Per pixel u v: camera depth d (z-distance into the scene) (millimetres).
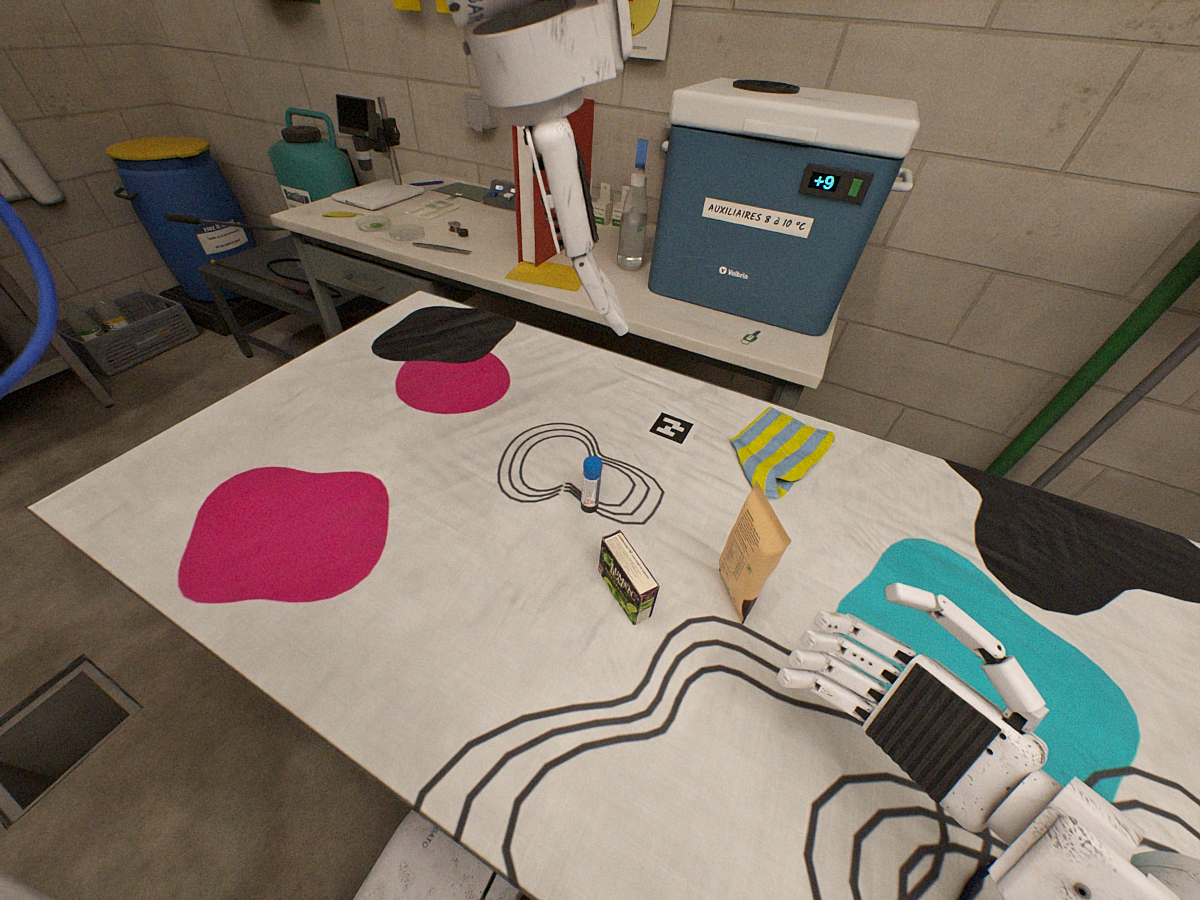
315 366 895
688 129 830
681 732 473
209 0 1664
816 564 627
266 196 2168
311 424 776
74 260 2000
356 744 451
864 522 683
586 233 331
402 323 1025
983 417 1312
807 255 862
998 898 392
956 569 631
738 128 794
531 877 389
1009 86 920
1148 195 920
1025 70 898
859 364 1384
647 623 555
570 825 415
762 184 827
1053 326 1116
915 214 1111
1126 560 655
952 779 319
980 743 311
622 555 539
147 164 1838
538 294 1031
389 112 1603
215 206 2032
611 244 1260
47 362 1625
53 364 1640
